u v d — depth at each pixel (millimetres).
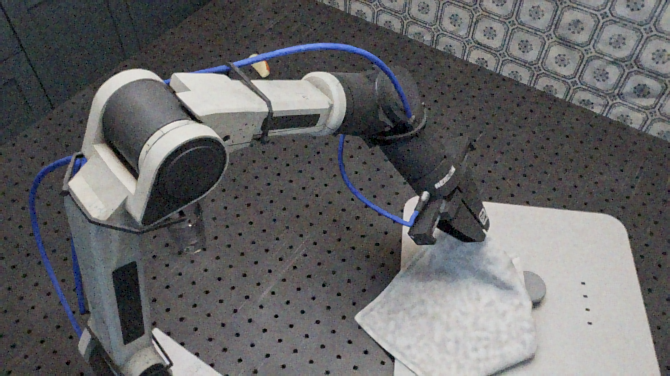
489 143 975
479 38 1063
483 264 714
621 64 940
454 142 692
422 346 718
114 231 415
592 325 739
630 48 914
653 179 928
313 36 1155
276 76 1078
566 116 1018
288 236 852
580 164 947
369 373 724
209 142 395
